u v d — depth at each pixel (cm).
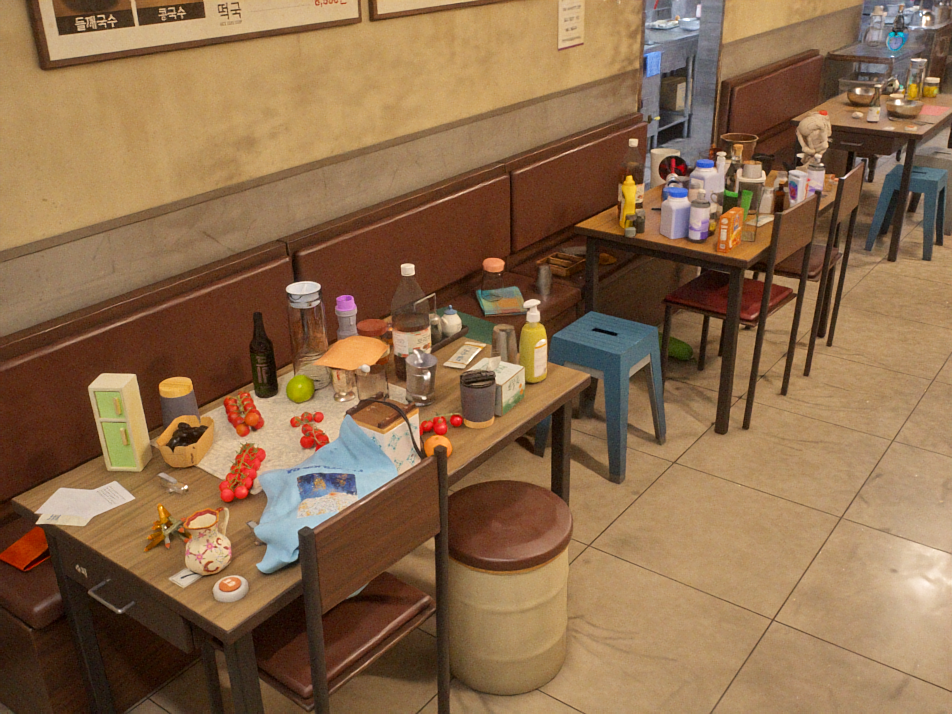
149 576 176.9
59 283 242.1
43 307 240.2
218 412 232.9
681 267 460.9
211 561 174.6
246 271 280.9
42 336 236.0
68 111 233.4
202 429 212.8
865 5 1063.0
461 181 359.3
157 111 253.4
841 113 544.4
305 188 302.9
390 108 326.4
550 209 409.0
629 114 462.4
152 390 262.4
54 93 229.4
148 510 196.3
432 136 347.6
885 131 504.2
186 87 258.8
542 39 390.0
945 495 323.0
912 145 502.2
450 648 248.2
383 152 328.4
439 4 330.5
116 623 232.6
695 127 555.1
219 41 261.3
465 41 350.3
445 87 347.4
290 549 178.8
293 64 287.1
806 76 630.7
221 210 278.1
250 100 277.4
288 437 221.5
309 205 306.1
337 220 314.4
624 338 328.9
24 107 224.4
